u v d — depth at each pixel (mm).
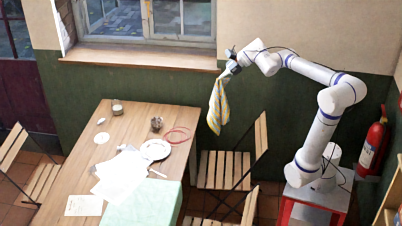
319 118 1937
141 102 2938
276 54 2303
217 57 2674
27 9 2661
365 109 2723
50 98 3153
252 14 2438
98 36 3062
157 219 2110
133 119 2782
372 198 2725
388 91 2599
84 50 2953
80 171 2391
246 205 2184
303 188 2474
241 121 2978
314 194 2433
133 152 2512
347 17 2335
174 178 2345
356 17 2323
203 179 2741
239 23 2491
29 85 3468
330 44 2470
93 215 2126
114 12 3358
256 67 2669
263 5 2388
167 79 2851
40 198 2601
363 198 2959
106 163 2439
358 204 3081
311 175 2214
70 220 2099
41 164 2858
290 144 3038
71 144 3452
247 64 2359
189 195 3213
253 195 2166
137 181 2324
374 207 2649
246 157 2904
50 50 2853
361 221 2927
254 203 2087
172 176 2358
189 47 2962
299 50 2536
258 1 2377
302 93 2734
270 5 2380
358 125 2819
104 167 2410
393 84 2502
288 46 2533
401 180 1539
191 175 3216
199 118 3026
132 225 2078
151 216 2126
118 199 2218
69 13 2886
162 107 2886
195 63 2767
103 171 2384
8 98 3612
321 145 2039
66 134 3384
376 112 2722
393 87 2498
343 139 2922
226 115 2529
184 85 2859
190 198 3188
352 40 2423
